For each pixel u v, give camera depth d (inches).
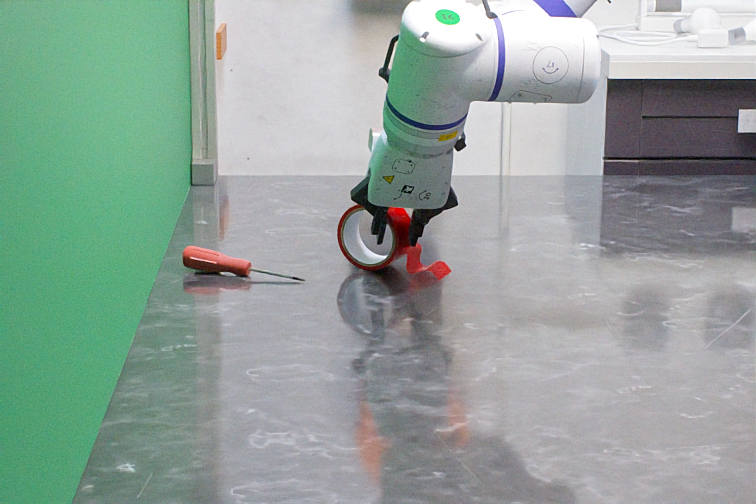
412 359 68.77
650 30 119.16
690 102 108.52
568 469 56.91
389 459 57.70
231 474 56.24
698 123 108.89
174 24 91.69
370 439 59.60
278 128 125.21
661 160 109.56
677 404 63.54
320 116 125.08
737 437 60.09
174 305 76.42
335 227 91.91
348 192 100.98
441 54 71.25
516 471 56.70
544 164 126.55
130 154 70.37
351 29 123.50
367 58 124.08
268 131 125.25
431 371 67.24
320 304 76.75
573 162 122.55
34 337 46.75
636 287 80.07
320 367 67.64
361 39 123.71
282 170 126.04
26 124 45.54
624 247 87.89
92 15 58.76
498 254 86.22
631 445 59.21
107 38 62.87
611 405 63.37
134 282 71.78
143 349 69.84
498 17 73.59
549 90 73.70
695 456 58.21
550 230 91.58
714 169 109.71
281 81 124.32
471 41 71.43
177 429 60.47
